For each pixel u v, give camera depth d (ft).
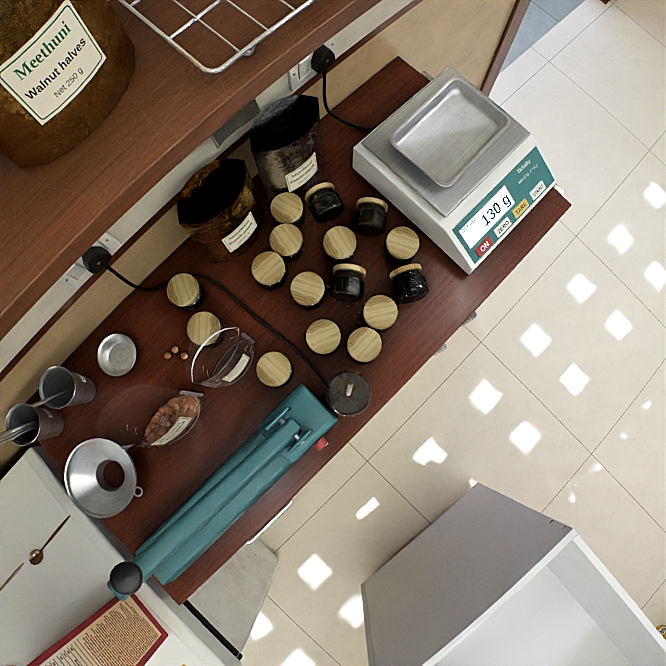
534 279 6.075
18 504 3.008
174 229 2.912
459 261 2.960
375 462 5.731
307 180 3.000
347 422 2.902
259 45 1.238
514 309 6.014
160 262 3.077
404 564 4.783
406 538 5.584
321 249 3.073
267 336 2.987
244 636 3.365
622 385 5.850
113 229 2.431
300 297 2.828
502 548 3.522
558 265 6.104
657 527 5.551
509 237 3.081
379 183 2.990
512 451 5.736
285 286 3.036
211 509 2.195
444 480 5.690
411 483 5.688
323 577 5.515
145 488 2.842
